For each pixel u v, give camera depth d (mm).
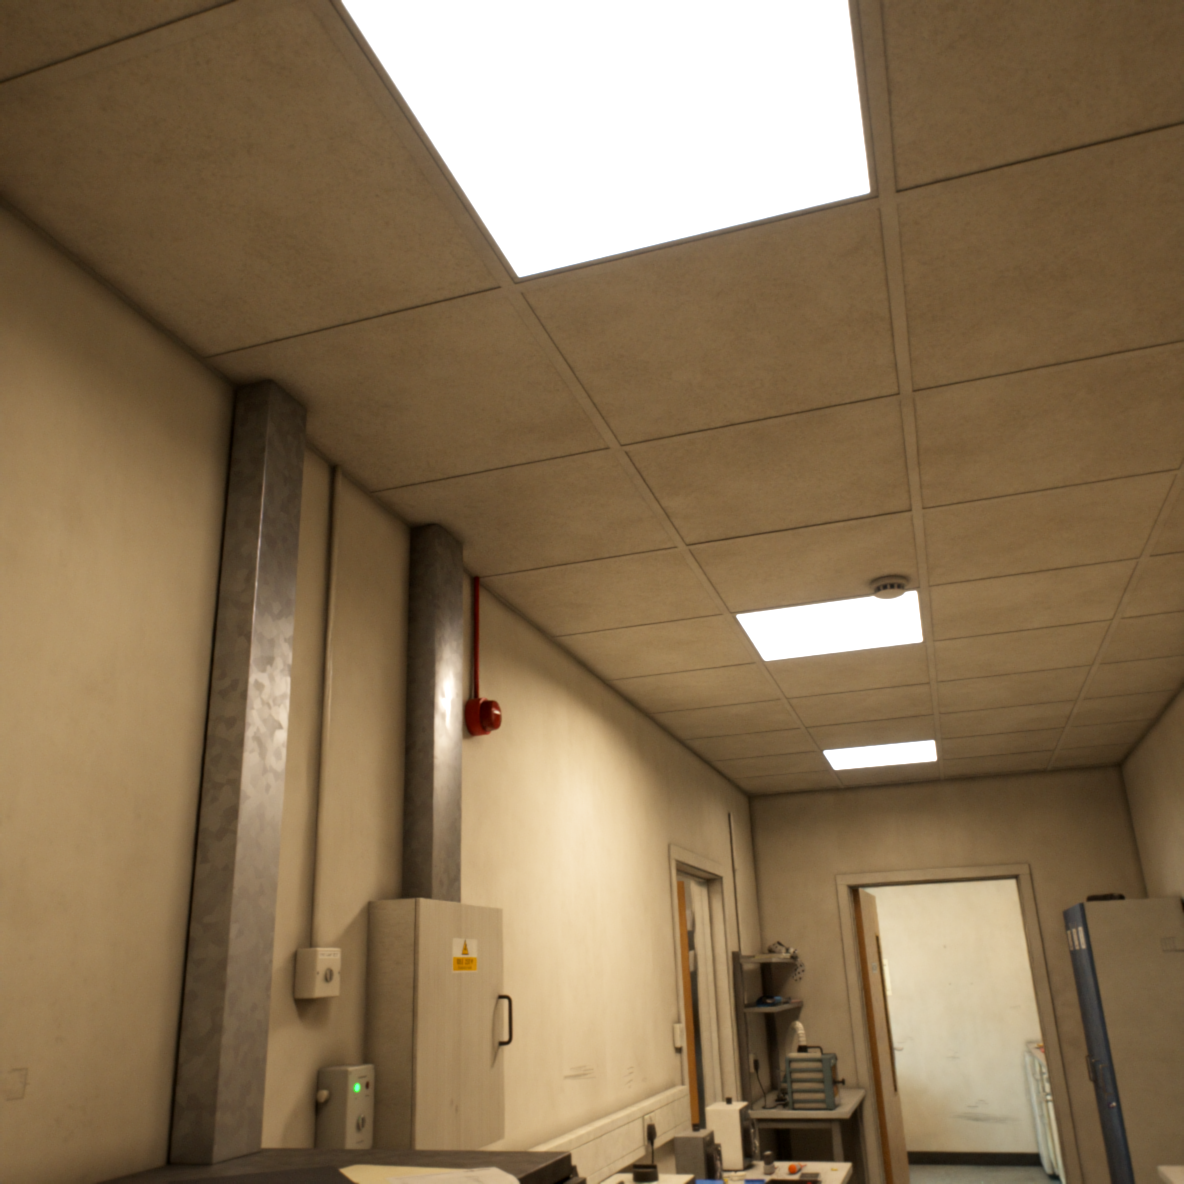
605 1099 3418
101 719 1553
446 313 1792
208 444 1891
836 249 1668
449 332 1844
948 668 4053
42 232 1563
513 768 3058
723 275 1720
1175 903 5064
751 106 1388
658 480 2427
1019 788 6344
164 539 1742
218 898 1657
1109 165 1513
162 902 1621
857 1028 6206
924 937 9175
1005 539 2837
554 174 1492
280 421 1970
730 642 3635
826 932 6436
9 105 1342
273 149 1428
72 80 1309
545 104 1372
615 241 1633
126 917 1547
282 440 1968
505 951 2825
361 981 2127
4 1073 1316
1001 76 1355
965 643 3745
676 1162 3417
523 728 3178
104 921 1505
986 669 4087
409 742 2443
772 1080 6257
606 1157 3208
